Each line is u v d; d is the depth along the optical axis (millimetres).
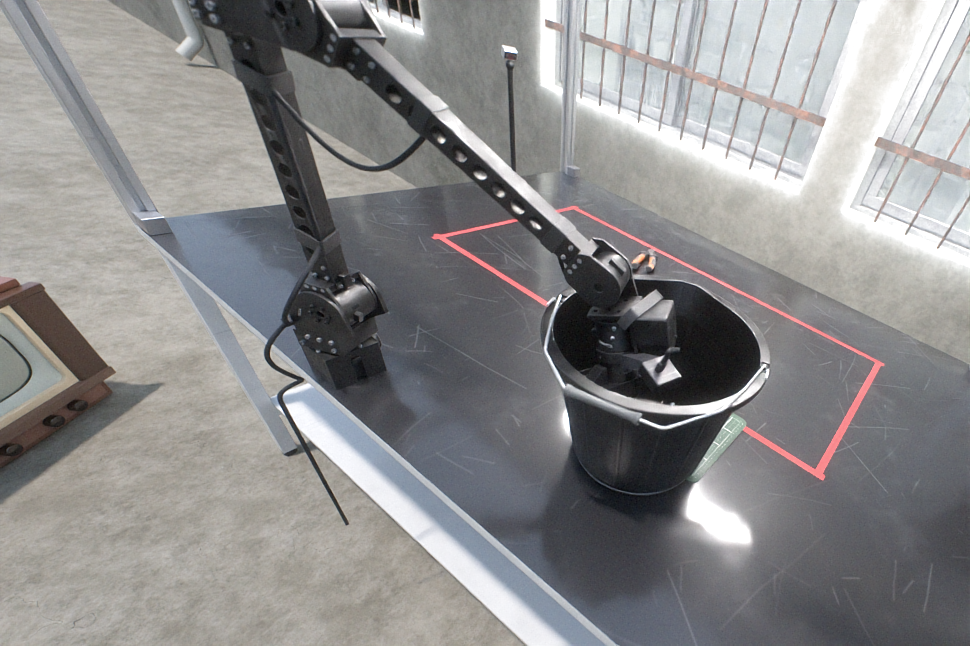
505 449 733
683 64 1865
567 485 709
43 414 1289
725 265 1515
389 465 1279
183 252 917
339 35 430
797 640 607
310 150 555
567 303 641
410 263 1080
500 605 1069
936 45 1387
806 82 1579
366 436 1333
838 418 1010
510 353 916
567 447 766
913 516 834
